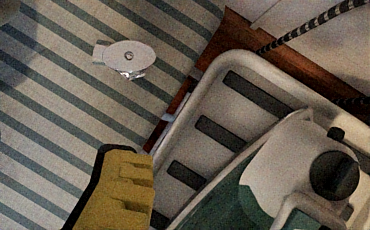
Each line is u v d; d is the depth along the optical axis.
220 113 0.403
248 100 0.404
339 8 0.283
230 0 1.032
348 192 0.272
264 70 0.397
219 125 0.399
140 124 0.383
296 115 0.383
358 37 0.810
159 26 0.384
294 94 0.404
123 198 0.121
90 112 0.380
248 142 0.398
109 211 0.114
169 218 0.400
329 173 0.272
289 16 0.911
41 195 0.377
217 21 0.391
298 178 0.275
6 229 0.375
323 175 0.271
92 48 0.380
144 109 0.383
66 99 0.379
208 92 0.402
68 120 0.379
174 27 0.384
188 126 0.401
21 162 0.376
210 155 0.402
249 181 0.334
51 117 0.378
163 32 0.384
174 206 0.400
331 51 0.959
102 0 0.381
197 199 0.374
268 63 0.393
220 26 1.207
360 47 0.848
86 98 0.380
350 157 0.273
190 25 0.385
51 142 0.378
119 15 0.381
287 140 0.325
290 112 0.401
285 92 0.406
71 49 0.379
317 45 0.974
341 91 1.124
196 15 0.385
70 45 0.379
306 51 1.056
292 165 0.293
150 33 0.383
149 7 0.383
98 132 0.380
